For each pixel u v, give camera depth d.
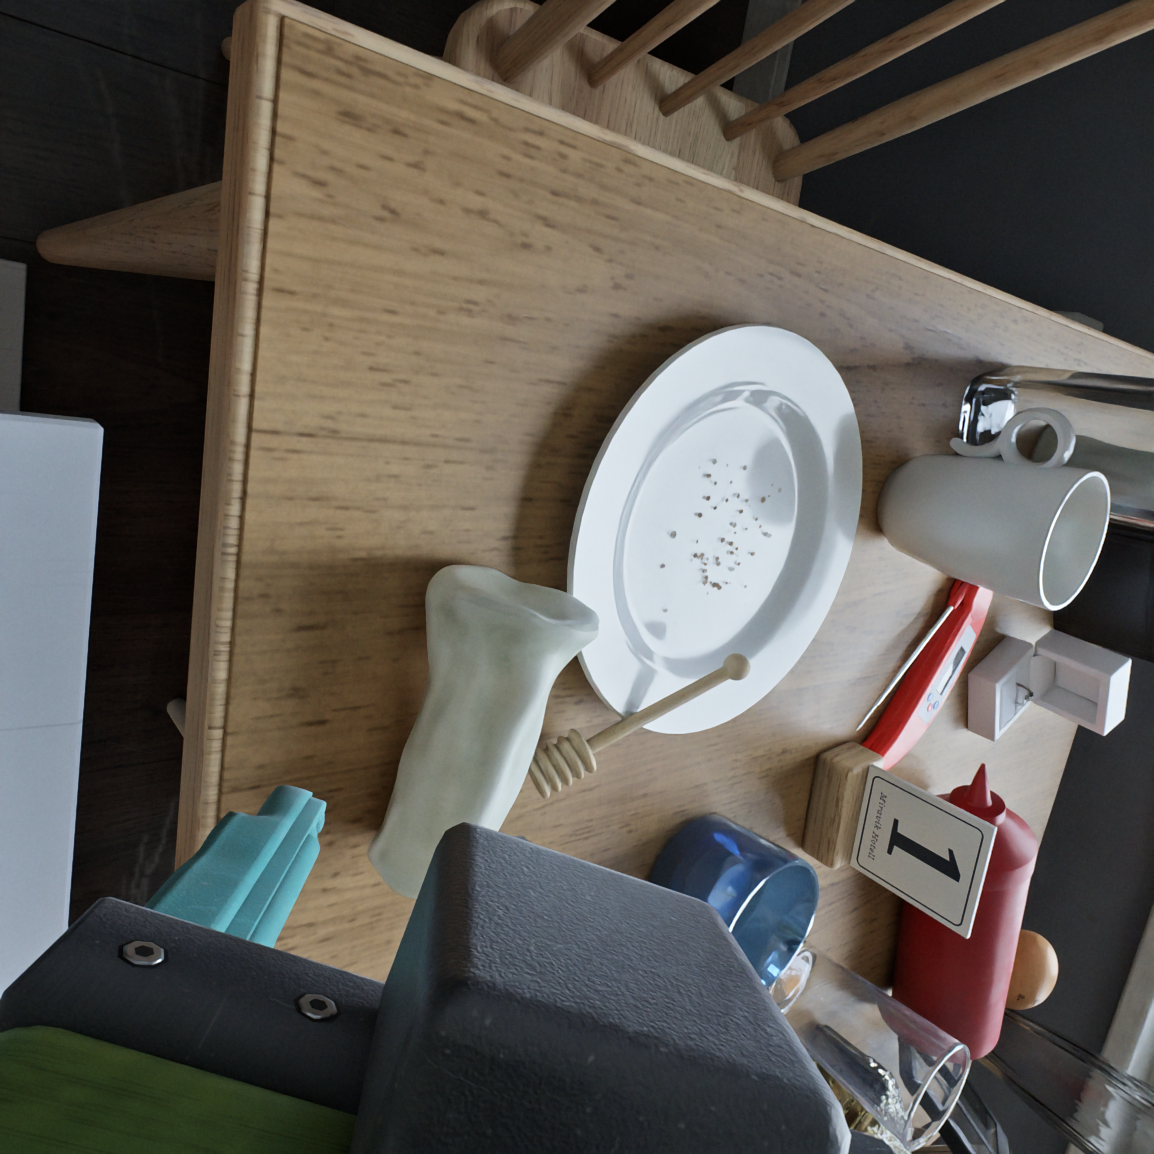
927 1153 0.740
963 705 0.620
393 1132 0.054
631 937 0.073
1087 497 0.432
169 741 1.026
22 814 0.260
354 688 0.300
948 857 0.464
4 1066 0.063
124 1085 0.065
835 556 0.434
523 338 0.303
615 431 0.318
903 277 0.433
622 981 0.064
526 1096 0.054
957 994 0.601
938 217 1.048
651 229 0.325
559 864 0.084
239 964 0.086
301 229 0.247
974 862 0.453
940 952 0.595
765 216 0.361
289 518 0.268
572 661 0.362
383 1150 0.054
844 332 0.416
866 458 0.457
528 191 0.289
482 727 0.282
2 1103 0.059
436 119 0.263
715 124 0.698
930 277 0.448
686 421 0.352
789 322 0.389
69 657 0.256
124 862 1.032
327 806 0.306
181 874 0.119
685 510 0.370
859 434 0.415
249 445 0.255
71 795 0.267
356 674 0.299
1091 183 0.914
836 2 0.537
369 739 0.310
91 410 0.880
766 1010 0.069
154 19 0.823
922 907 0.481
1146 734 0.880
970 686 0.612
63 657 0.255
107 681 0.963
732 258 0.356
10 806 0.257
